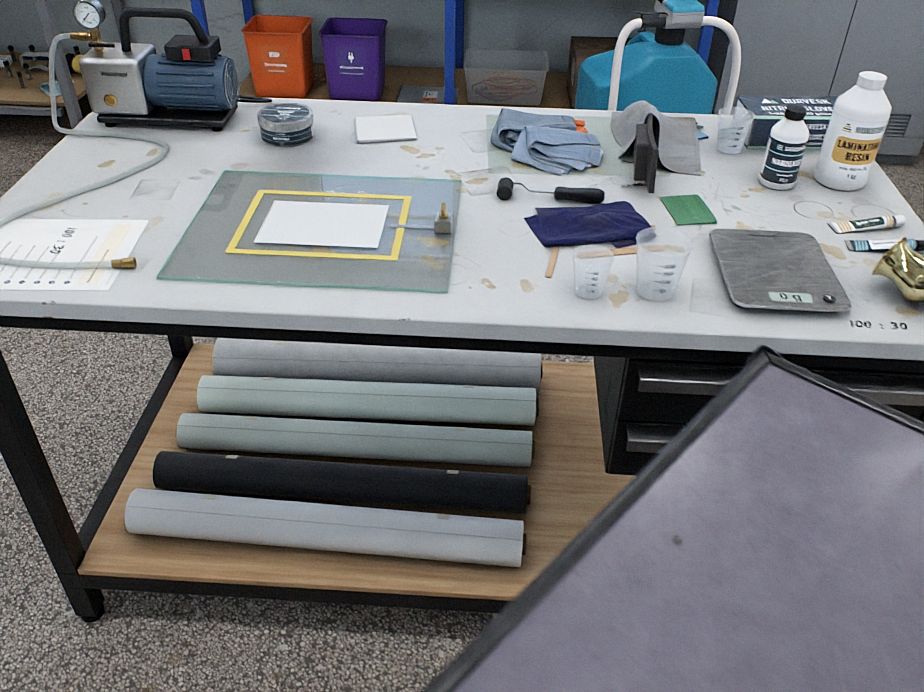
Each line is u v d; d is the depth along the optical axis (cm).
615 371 134.8
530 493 174.4
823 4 317.8
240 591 165.4
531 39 383.5
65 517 159.2
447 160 158.3
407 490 173.7
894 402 120.9
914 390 120.1
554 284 125.1
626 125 163.8
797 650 55.7
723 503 65.8
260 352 201.6
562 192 144.4
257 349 201.9
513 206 144.3
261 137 164.5
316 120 172.4
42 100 348.5
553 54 387.1
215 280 123.9
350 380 202.3
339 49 338.8
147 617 176.6
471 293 122.9
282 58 342.7
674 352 122.0
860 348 115.8
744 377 77.4
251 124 170.3
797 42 327.0
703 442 71.3
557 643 55.9
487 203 145.0
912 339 115.5
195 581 164.5
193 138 164.4
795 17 321.3
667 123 166.5
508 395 194.1
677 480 67.7
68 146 160.7
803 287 122.2
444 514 166.3
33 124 377.5
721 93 341.3
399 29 384.4
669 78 271.0
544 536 172.7
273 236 133.8
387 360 200.8
